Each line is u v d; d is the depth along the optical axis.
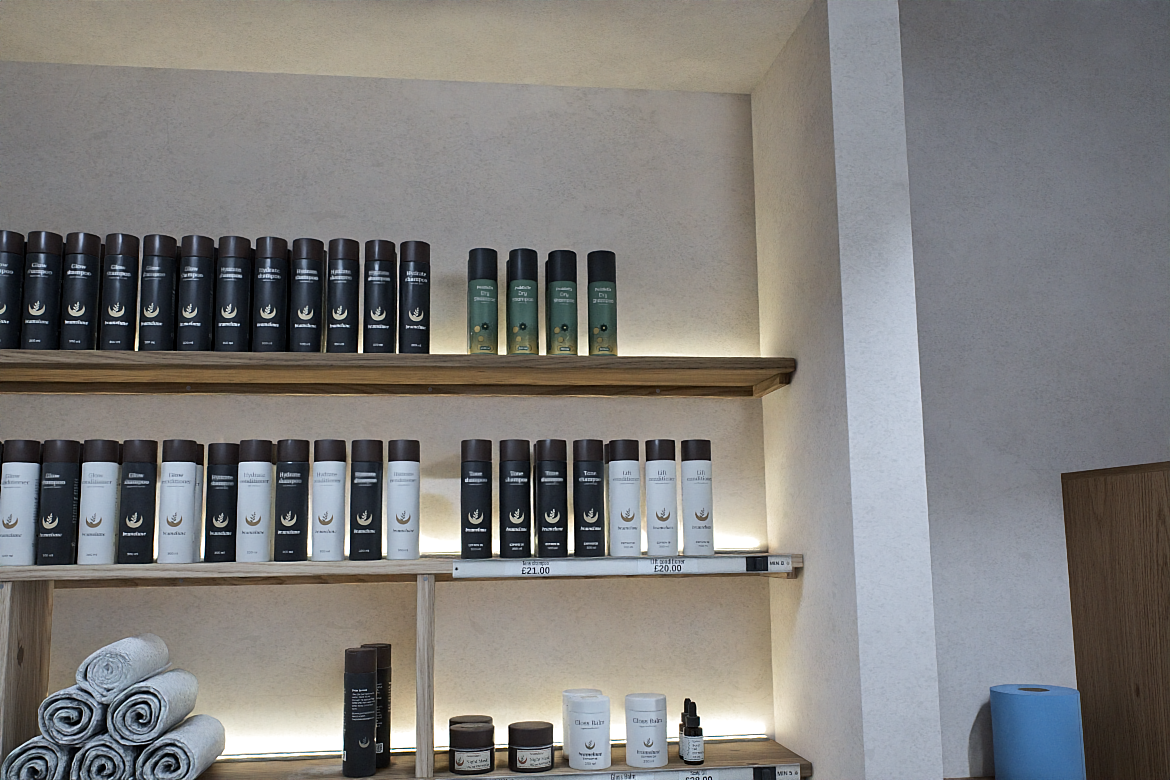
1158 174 2.420
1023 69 2.411
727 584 1.901
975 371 2.292
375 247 1.705
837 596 1.580
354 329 1.689
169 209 1.861
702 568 1.689
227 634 1.776
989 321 2.313
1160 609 1.966
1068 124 2.407
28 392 1.767
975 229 2.339
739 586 1.904
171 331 1.663
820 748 1.649
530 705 1.826
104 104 1.871
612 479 1.717
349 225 1.900
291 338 1.678
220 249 1.677
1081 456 2.298
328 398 1.852
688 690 1.866
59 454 1.598
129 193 1.855
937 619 2.204
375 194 1.914
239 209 1.877
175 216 1.860
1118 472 2.090
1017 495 2.266
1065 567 2.258
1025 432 2.288
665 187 1.990
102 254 1.708
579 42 1.819
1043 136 2.394
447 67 1.908
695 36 1.803
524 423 1.892
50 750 1.514
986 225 2.344
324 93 1.927
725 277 1.982
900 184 1.607
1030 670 2.215
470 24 1.751
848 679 1.536
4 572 1.552
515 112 1.971
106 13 1.699
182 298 1.657
